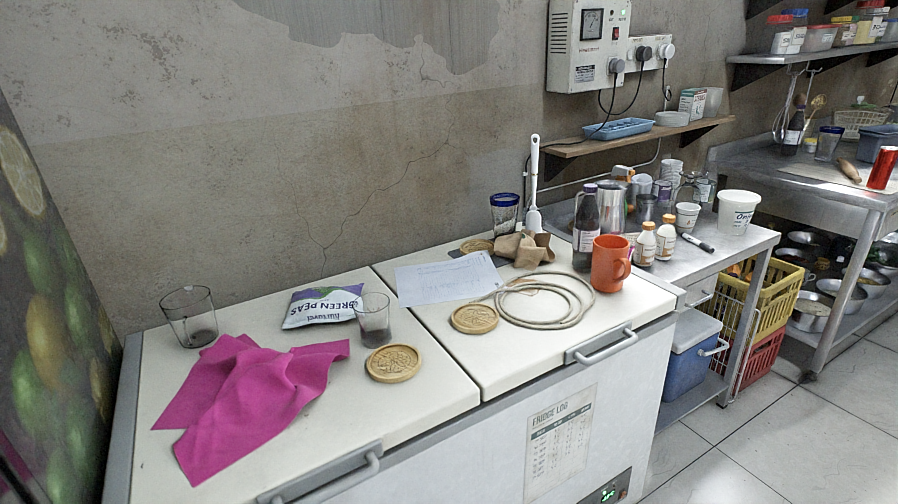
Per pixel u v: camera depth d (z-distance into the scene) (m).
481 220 1.579
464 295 1.144
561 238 1.424
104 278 1.065
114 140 0.981
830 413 1.828
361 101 1.220
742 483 1.574
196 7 0.971
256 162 1.142
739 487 1.561
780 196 1.926
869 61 2.589
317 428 0.780
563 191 1.732
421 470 0.858
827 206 1.787
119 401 0.859
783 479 1.580
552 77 1.468
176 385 0.894
